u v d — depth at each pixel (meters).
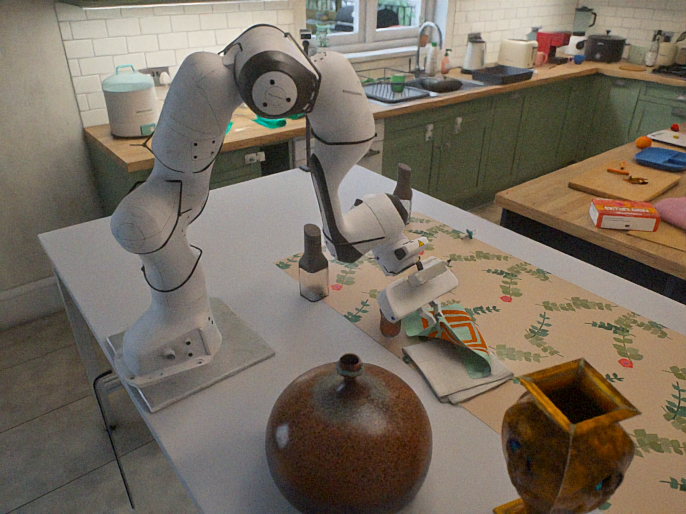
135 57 2.463
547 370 0.680
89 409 2.117
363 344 1.159
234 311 1.265
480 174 3.611
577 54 4.423
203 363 1.071
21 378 2.271
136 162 2.048
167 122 0.838
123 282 1.377
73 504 1.746
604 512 0.804
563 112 3.984
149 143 2.245
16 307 2.564
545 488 0.644
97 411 2.108
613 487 0.638
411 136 3.026
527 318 1.243
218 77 0.802
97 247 1.544
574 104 4.023
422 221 1.705
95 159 2.451
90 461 1.897
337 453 0.717
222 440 0.925
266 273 1.420
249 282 1.380
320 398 0.781
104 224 1.678
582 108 4.124
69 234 1.616
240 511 0.805
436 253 1.518
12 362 2.362
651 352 1.136
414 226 1.672
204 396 1.018
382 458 0.720
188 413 0.979
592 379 0.672
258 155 2.422
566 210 1.658
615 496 0.828
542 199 1.734
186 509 1.733
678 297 1.504
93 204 2.621
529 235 1.960
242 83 0.769
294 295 1.327
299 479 0.728
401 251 1.093
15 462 1.890
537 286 1.366
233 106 0.859
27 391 2.203
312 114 0.882
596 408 0.725
